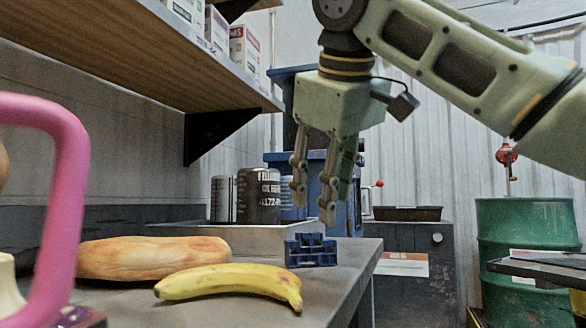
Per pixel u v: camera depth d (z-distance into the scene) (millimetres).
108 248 417
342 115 372
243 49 874
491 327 2419
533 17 3201
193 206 1065
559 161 271
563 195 2839
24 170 636
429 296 2449
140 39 592
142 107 921
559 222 2253
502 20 3271
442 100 3187
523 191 2919
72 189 173
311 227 819
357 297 443
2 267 299
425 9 303
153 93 878
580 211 2801
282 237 623
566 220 2269
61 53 648
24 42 613
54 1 490
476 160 3053
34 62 663
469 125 3097
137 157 897
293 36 2254
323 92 381
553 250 2230
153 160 952
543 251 2234
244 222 682
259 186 683
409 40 326
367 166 3338
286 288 330
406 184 3209
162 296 334
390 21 332
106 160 804
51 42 607
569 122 256
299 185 461
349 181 492
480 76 296
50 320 165
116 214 785
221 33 801
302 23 2477
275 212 696
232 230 652
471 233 3009
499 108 286
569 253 1785
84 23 542
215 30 772
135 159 890
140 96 916
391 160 3274
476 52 285
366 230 2623
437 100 3197
